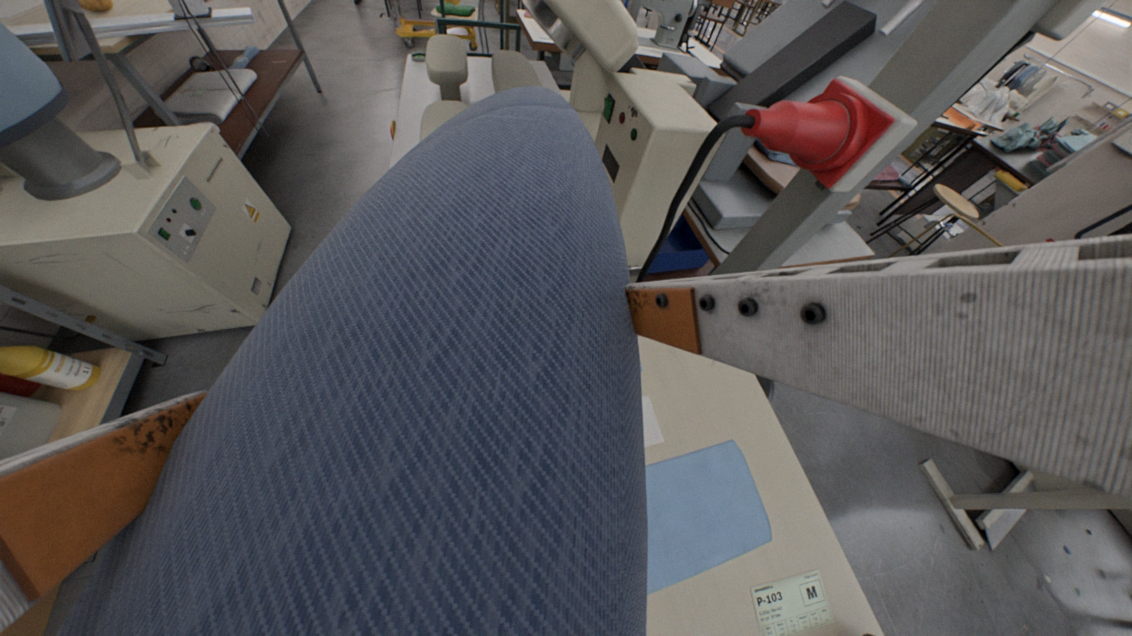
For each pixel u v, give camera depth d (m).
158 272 0.772
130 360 0.859
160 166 0.786
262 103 1.441
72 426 0.728
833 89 0.286
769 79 0.647
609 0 0.278
